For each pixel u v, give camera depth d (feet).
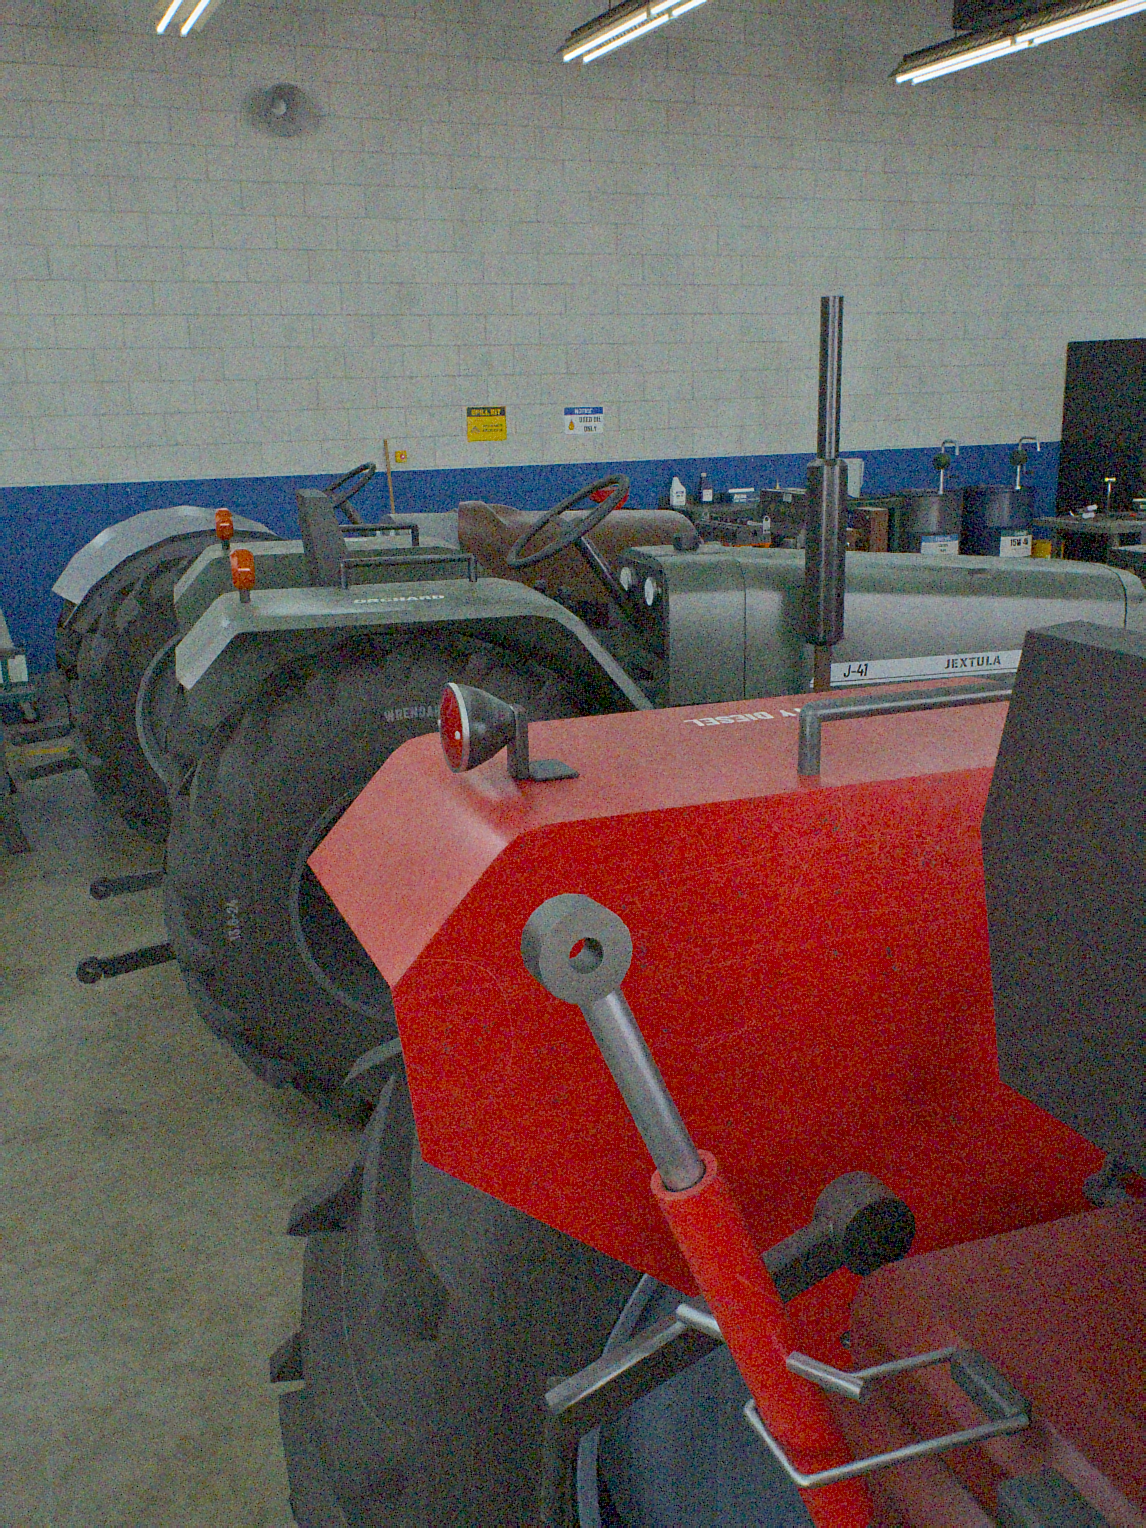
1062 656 3.206
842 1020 4.732
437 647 11.304
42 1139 11.822
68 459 30.713
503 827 4.261
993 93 37.154
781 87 34.917
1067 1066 3.517
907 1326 3.490
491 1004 4.263
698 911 4.439
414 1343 4.720
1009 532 38.173
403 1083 5.067
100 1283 9.901
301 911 11.287
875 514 25.813
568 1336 4.865
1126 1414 3.113
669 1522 5.586
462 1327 4.698
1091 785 3.205
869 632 13.645
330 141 31.259
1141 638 3.172
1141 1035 3.231
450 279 32.926
